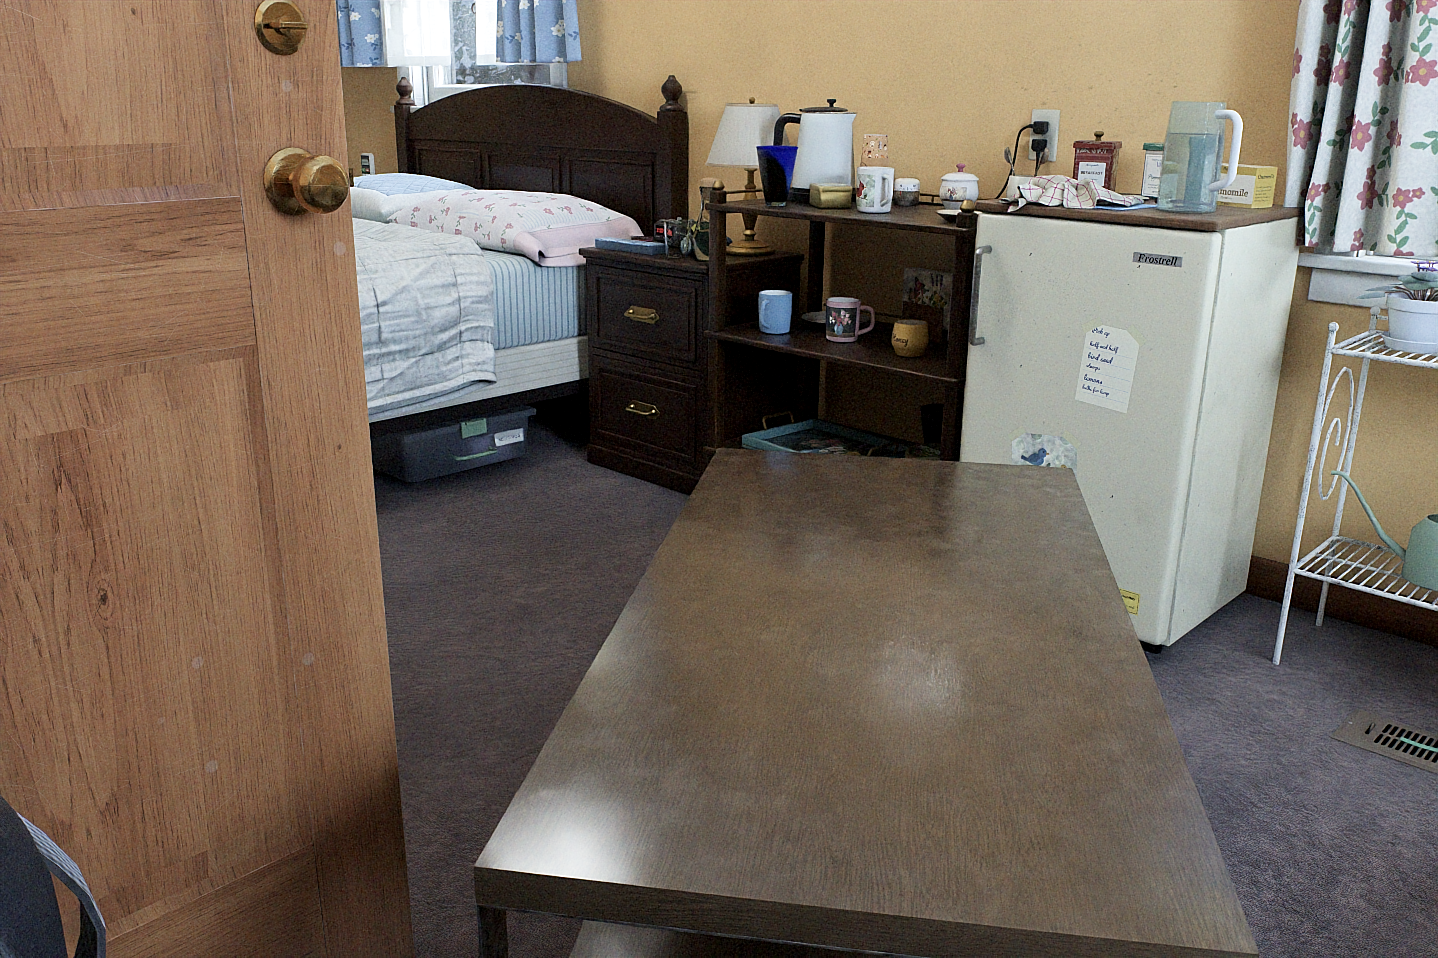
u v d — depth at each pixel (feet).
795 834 3.266
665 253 10.449
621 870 3.106
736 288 10.043
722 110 11.067
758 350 10.424
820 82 10.224
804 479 6.268
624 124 11.734
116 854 3.745
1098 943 2.879
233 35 3.468
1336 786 6.139
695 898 3.031
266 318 3.738
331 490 4.048
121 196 3.345
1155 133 8.321
